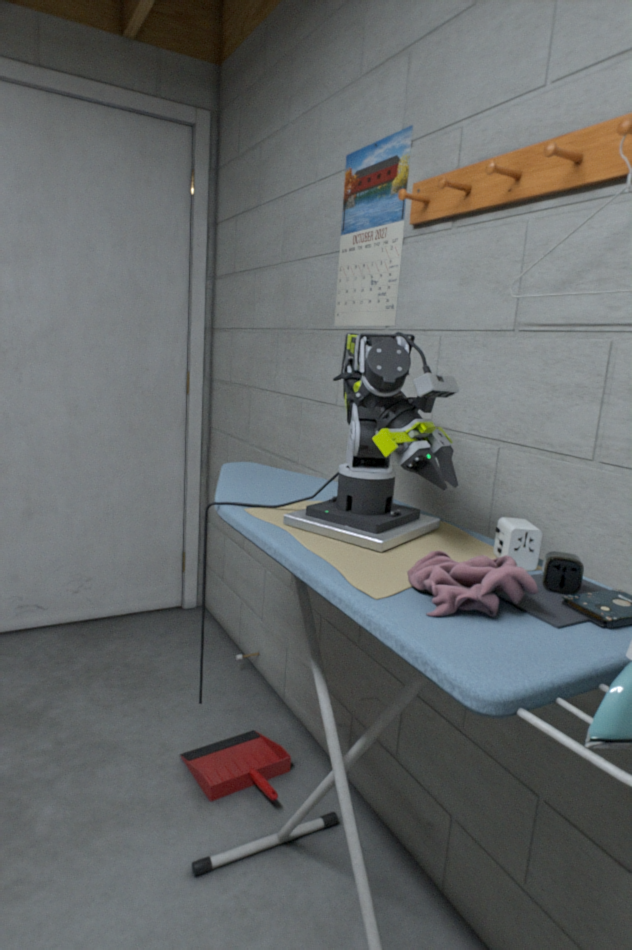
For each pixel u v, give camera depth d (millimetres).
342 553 889
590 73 959
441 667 591
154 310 2396
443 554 808
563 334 1023
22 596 2382
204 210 2392
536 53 1045
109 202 2239
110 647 2335
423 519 1033
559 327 1026
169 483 2572
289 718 1964
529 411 1090
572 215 995
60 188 2155
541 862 1107
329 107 1641
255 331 2138
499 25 1113
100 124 2173
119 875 1350
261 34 1992
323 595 788
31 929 1215
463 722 1277
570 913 1056
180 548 2658
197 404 2542
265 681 2171
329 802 1611
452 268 1248
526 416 1096
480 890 1251
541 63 1036
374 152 1468
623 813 959
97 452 2404
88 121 2153
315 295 1749
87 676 2126
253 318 2146
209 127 2336
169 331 2441
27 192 2110
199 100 2310
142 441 2481
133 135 2231
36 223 2142
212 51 2298
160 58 2217
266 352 2059
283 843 1467
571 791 1044
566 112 997
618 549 947
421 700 1396
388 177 1424
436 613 691
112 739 1803
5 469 2258
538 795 1110
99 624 2514
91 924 1234
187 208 2376
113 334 2341
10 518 2302
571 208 999
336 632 1723
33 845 1414
